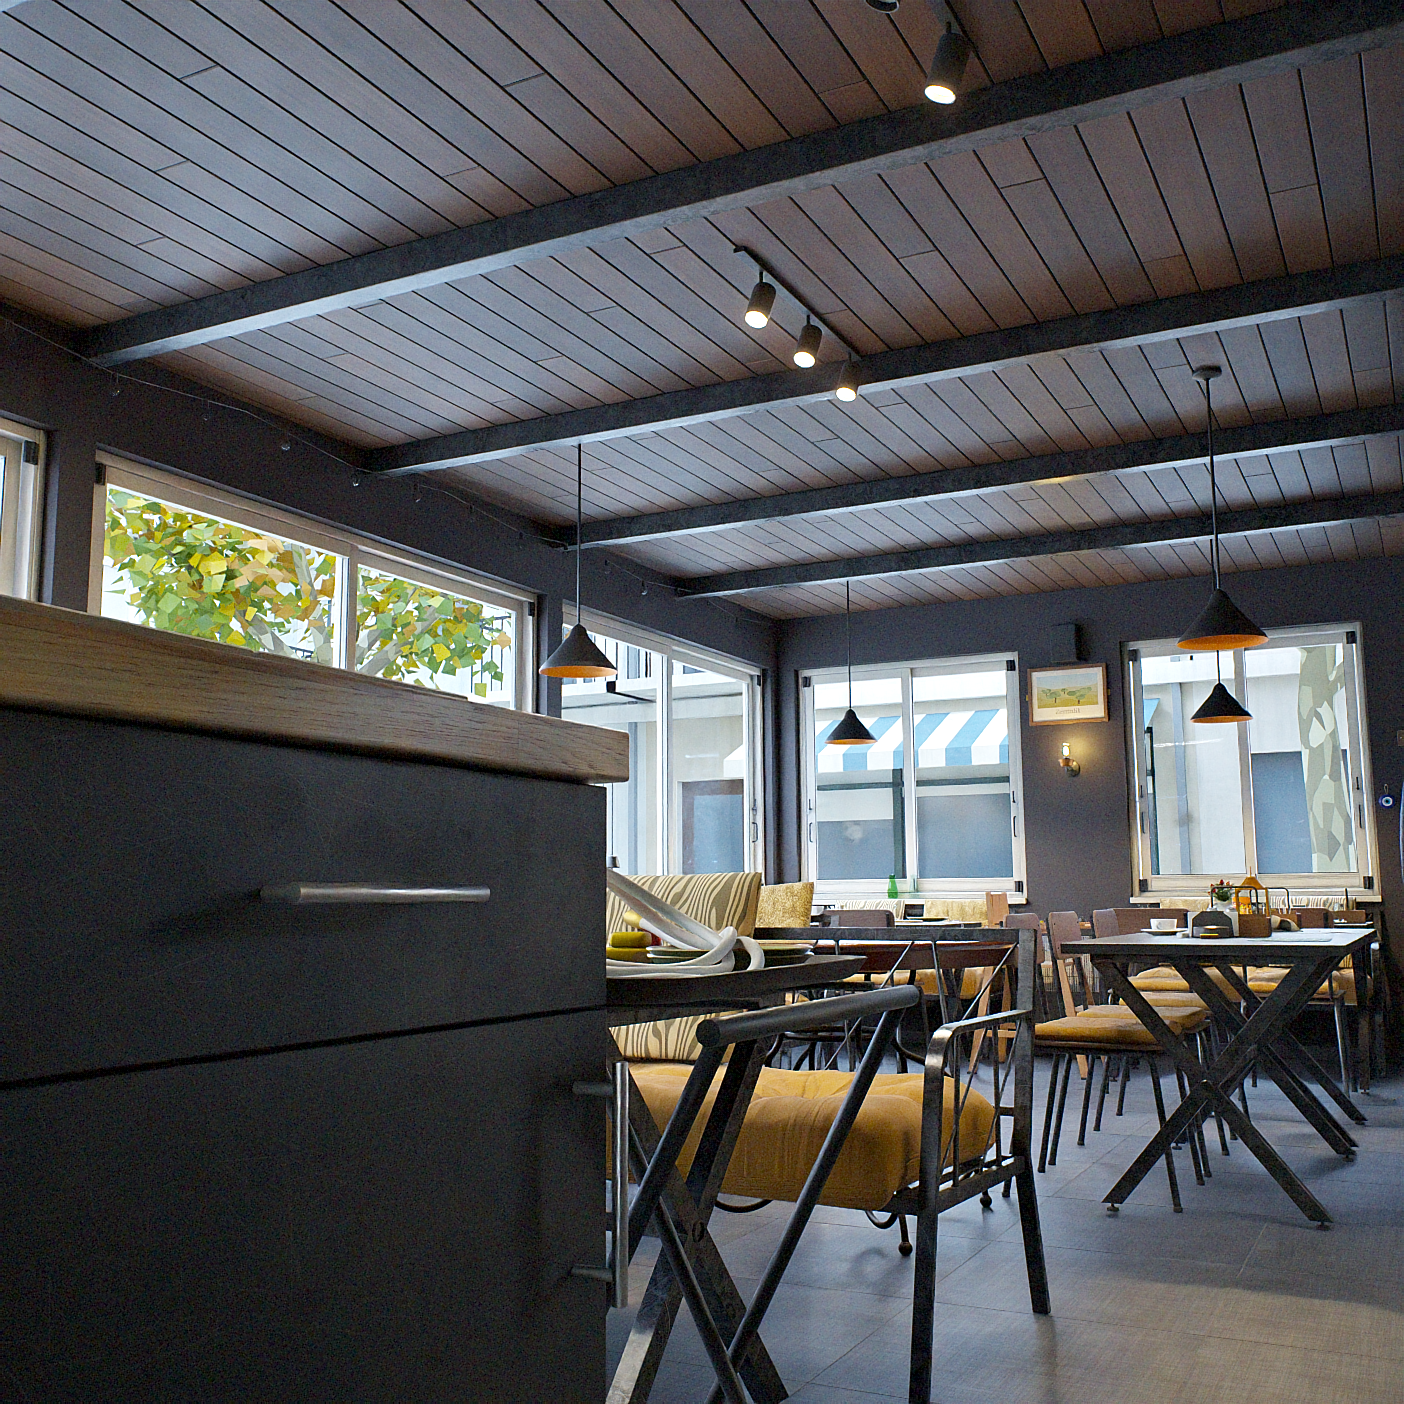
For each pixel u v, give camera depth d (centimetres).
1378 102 331.2
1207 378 500.6
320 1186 80.4
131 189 367.9
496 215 382.6
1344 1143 470.3
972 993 776.9
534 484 629.8
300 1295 78.5
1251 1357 271.1
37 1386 63.8
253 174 360.2
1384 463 608.3
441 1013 91.1
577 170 359.4
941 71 293.1
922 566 751.0
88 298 433.1
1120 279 425.1
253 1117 76.3
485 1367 92.6
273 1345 76.5
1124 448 578.4
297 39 304.0
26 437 446.9
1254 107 332.9
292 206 376.9
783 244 401.1
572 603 720.4
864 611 912.2
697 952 137.2
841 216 384.6
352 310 443.3
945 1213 397.0
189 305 435.0
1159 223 390.0
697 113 333.8
